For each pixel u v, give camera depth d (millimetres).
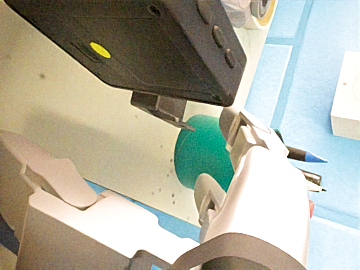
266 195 99
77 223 82
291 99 368
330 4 394
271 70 395
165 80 147
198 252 78
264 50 411
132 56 135
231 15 215
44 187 90
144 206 399
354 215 294
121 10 103
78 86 174
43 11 128
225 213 94
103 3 104
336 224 298
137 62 139
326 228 300
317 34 386
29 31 147
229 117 196
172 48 115
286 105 368
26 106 151
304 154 242
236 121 190
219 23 118
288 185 110
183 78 136
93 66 168
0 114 142
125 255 81
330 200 308
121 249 82
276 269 71
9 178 93
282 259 77
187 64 122
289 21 412
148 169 242
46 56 156
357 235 287
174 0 92
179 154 264
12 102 146
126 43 126
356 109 284
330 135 332
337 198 306
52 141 166
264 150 128
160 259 87
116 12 106
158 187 257
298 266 79
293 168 128
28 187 90
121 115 207
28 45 148
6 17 138
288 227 93
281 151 153
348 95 292
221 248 74
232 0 183
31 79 151
